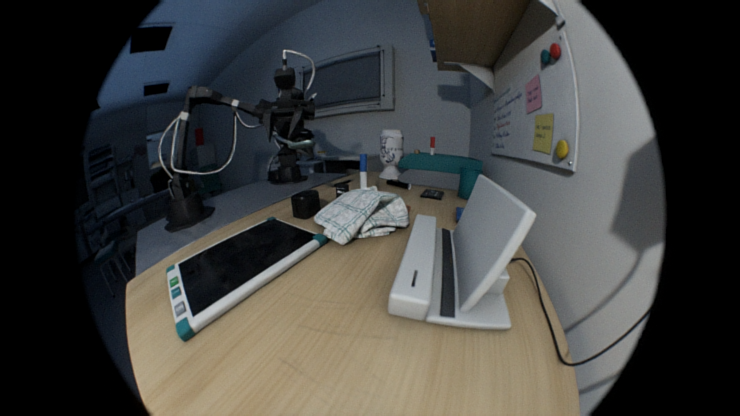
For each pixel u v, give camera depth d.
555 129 0.164
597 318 0.052
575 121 0.108
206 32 0.721
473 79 0.826
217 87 2.039
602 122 0.059
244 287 0.167
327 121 1.515
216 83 2.022
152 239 0.254
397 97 1.213
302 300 0.178
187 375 0.053
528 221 0.098
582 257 0.108
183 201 0.344
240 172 2.386
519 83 0.258
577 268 0.114
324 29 1.129
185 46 0.695
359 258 0.258
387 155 0.774
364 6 0.908
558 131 0.156
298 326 0.145
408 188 0.638
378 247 0.287
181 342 0.079
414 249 0.220
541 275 0.199
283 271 0.217
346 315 0.163
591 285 0.079
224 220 0.402
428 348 0.124
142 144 1.415
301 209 0.378
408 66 1.074
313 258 0.255
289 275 0.216
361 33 1.058
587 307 0.074
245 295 0.163
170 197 2.421
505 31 0.204
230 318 0.134
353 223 0.287
